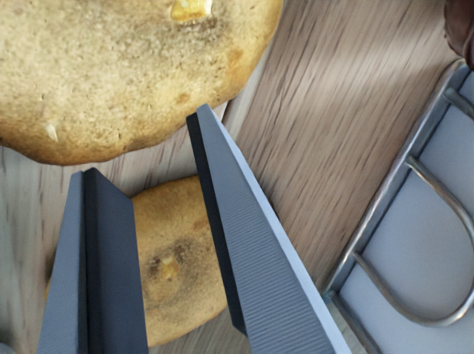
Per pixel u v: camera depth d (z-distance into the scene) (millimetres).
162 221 157
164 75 117
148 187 160
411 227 227
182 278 181
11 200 139
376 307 253
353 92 175
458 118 199
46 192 143
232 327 257
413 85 189
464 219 195
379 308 252
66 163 127
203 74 123
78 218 68
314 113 173
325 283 272
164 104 123
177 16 108
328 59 159
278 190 194
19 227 147
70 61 104
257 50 129
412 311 233
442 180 209
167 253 167
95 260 63
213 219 59
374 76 175
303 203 209
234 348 276
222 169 61
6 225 144
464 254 205
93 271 62
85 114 115
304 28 146
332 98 172
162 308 188
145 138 131
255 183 68
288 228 217
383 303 249
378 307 252
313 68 158
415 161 212
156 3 103
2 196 137
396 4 156
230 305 51
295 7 139
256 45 127
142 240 158
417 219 223
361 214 239
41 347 57
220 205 58
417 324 232
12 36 95
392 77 180
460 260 207
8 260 154
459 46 153
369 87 178
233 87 133
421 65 183
